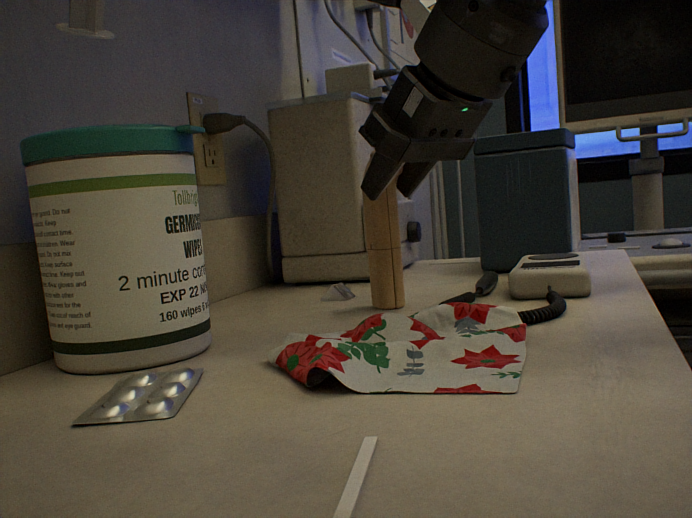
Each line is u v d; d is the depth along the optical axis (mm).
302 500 258
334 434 327
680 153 2164
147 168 492
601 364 405
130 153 487
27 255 554
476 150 835
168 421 372
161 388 421
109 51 696
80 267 487
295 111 879
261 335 592
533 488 251
